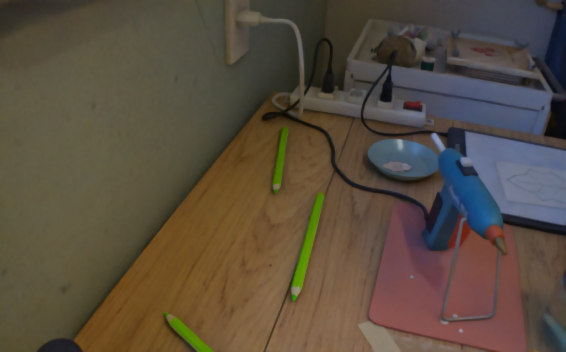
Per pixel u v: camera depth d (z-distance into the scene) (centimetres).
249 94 77.4
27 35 28.8
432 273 45.6
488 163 63.8
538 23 113.7
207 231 50.7
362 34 103.5
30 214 32.4
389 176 60.7
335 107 76.5
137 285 43.3
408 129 73.9
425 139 71.2
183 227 51.1
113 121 41.1
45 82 31.5
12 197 30.3
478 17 117.9
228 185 58.5
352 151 67.0
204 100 60.1
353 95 78.4
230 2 59.7
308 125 73.1
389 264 46.6
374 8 125.1
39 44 30.1
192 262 46.4
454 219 44.5
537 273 46.0
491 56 85.8
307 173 61.6
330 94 76.3
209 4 55.7
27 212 32.0
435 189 59.3
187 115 56.0
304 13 104.4
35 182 32.4
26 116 30.3
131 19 40.5
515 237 51.2
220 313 41.0
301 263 45.5
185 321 39.9
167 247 48.2
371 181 60.4
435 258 47.5
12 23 27.3
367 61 93.7
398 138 71.1
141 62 43.7
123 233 46.2
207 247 48.5
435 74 83.0
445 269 46.1
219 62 62.4
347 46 133.2
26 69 29.4
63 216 36.3
